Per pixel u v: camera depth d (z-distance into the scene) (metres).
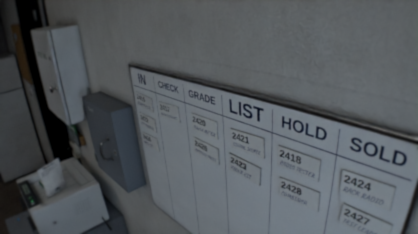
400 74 0.415
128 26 0.979
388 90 0.437
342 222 0.553
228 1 0.629
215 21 0.676
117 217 1.681
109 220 1.659
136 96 1.043
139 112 1.064
